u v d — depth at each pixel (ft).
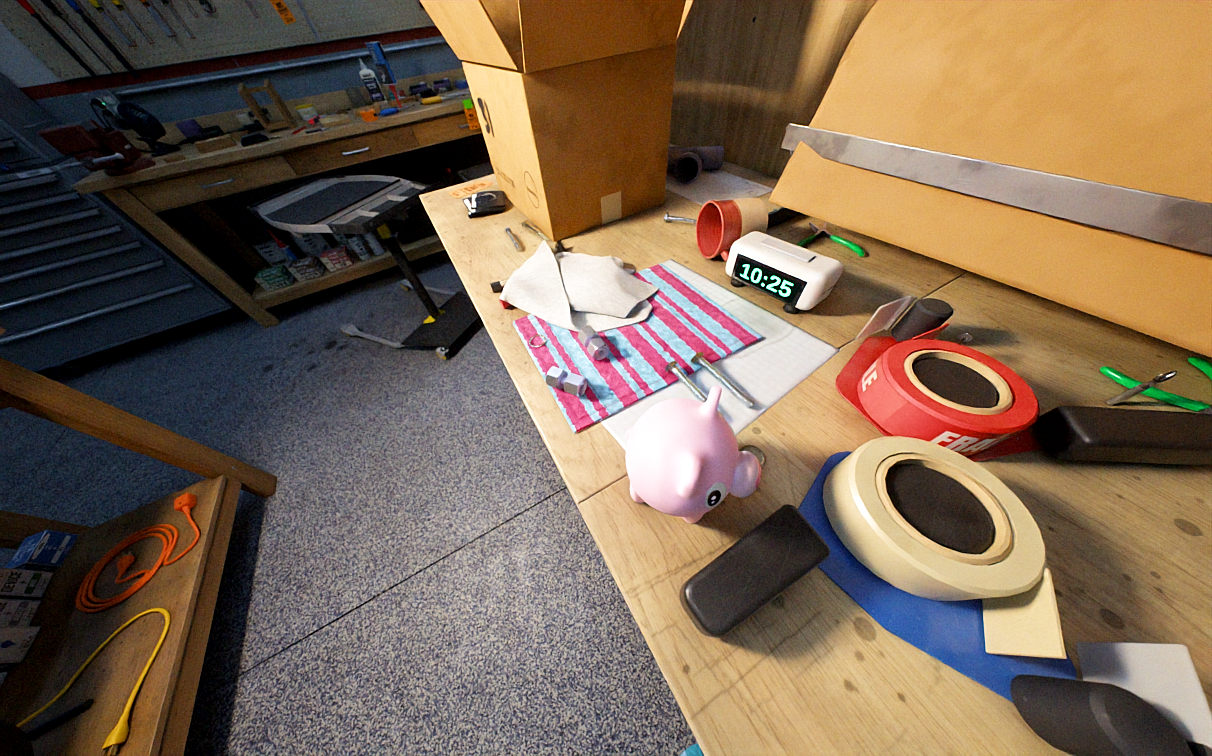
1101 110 0.880
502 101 1.801
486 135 2.389
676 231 2.028
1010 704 0.646
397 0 6.146
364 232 3.931
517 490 4.052
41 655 2.765
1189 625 0.694
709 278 1.673
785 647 0.732
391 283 7.645
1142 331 0.950
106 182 4.654
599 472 1.045
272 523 4.077
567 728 2.681
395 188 4.865
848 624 0.748
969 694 0.660
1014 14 0.967
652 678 2.827
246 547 3.911
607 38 1.499
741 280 1.542
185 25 5.232
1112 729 0.508
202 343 6.784
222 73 5.736
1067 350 1.178
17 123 4.637
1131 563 0.770
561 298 1.544
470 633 3.156
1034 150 0.996
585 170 1.883
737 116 2.498
